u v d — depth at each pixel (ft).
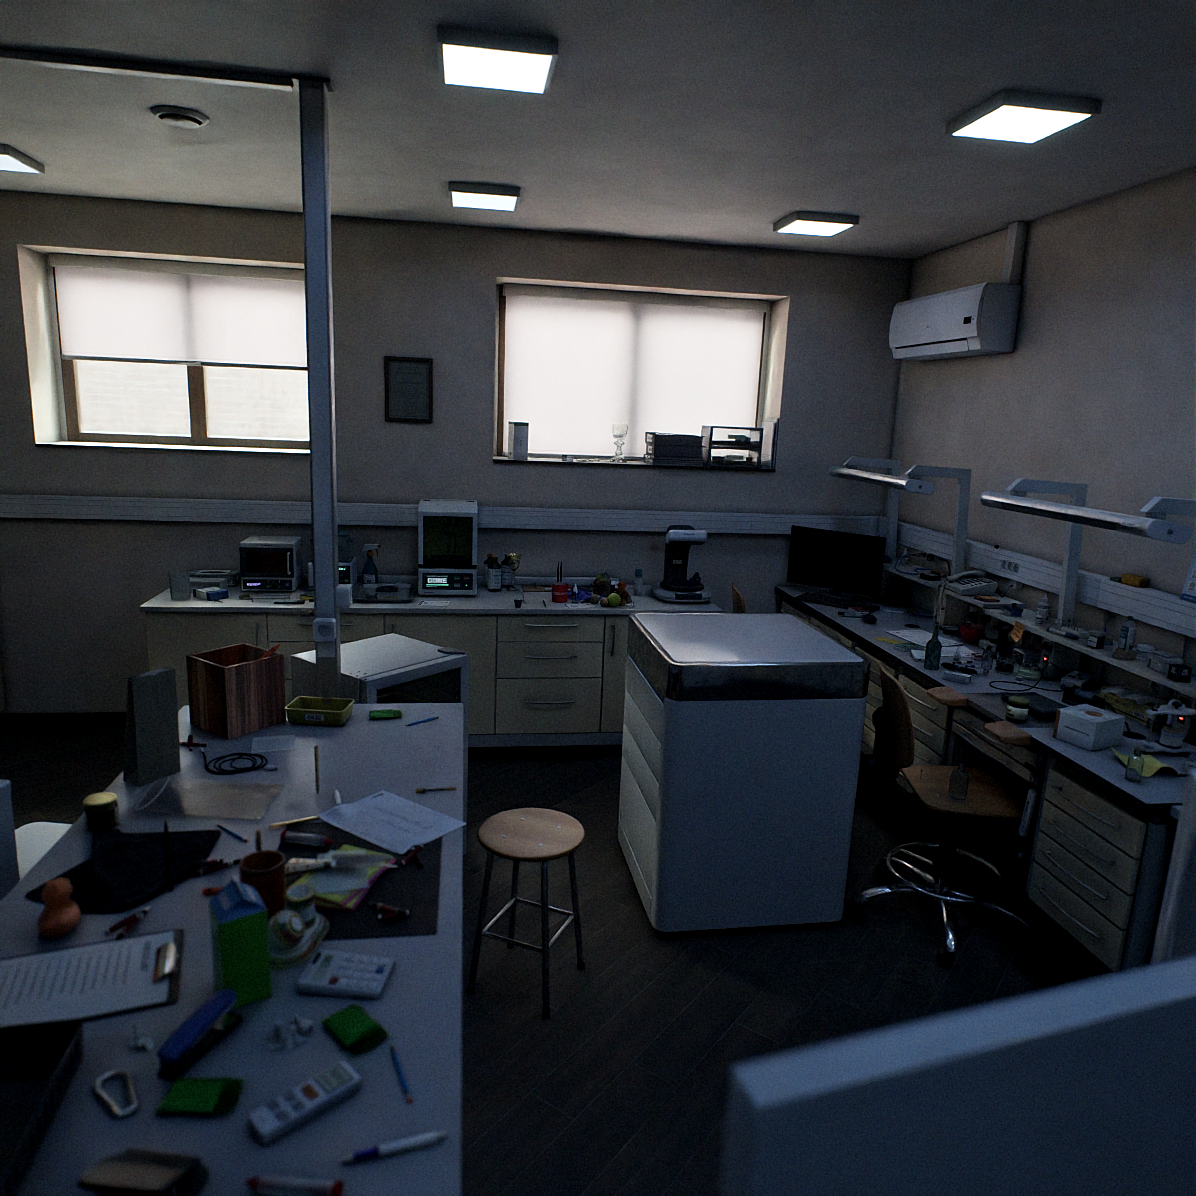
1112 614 11.038
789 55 7.287
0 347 14.107
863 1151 2.187
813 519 16.677
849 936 10.223
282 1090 4.206
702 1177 6.904
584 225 14.359
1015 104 7.838
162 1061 4.246
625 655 14.688
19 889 5.786
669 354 16.533
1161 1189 2.675
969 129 8.551
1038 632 11.322
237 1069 4.325
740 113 8.732
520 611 14.170
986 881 11.598
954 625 14.001
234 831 6.679
